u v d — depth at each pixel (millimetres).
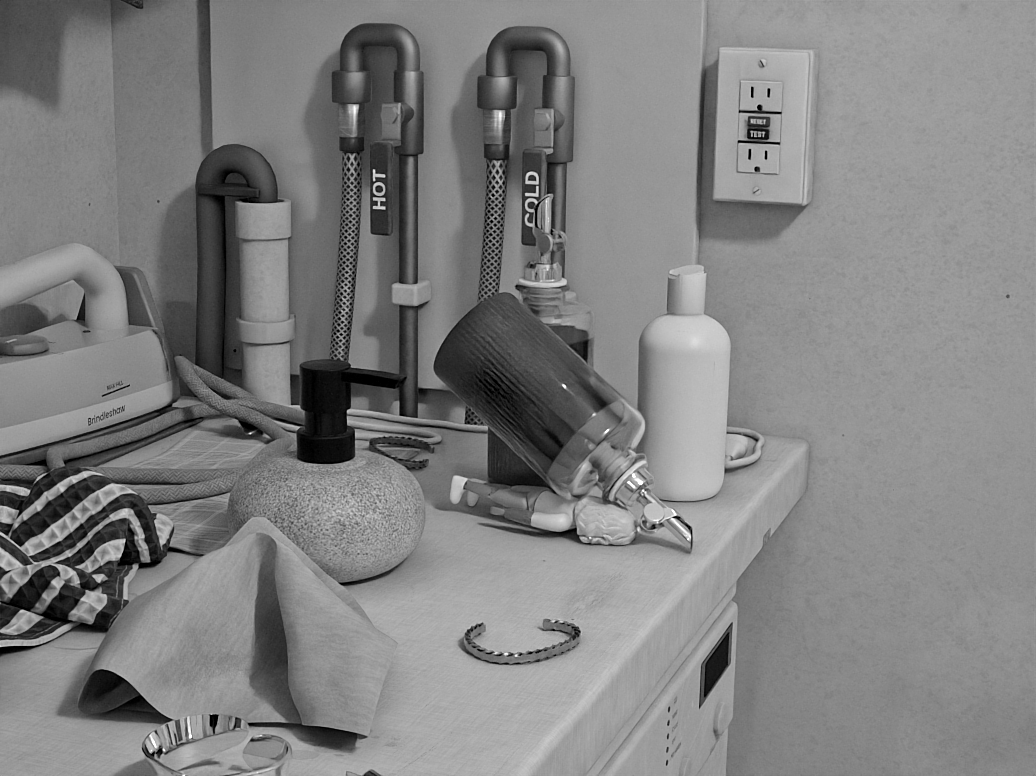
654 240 1379
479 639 952
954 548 1359
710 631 1226
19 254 1442
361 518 1010
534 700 872
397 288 1433
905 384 1345
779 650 1431
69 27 1476
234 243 1518
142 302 1386
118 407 1329
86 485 1031
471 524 1154
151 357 1366
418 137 1404
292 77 1463
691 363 1180
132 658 825
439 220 1442
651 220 1376
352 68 1408
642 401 1207
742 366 1390
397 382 1019
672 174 1362
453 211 1436
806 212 1345
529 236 1333
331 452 1037
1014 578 1347
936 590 1372
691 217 1363
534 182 1321
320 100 1458
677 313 1193
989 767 1387
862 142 1318
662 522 1105
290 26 1454
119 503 1019
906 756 1410
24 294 1268
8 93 1407
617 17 1350
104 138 1541
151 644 835
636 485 1104
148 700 827
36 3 1429
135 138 1549
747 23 1330
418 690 882
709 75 1349
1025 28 1257
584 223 1397
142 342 1361
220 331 1508
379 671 818
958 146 1292
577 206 1396
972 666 1374
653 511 1098
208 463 1280
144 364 1357
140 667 825
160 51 1521
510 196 1415
